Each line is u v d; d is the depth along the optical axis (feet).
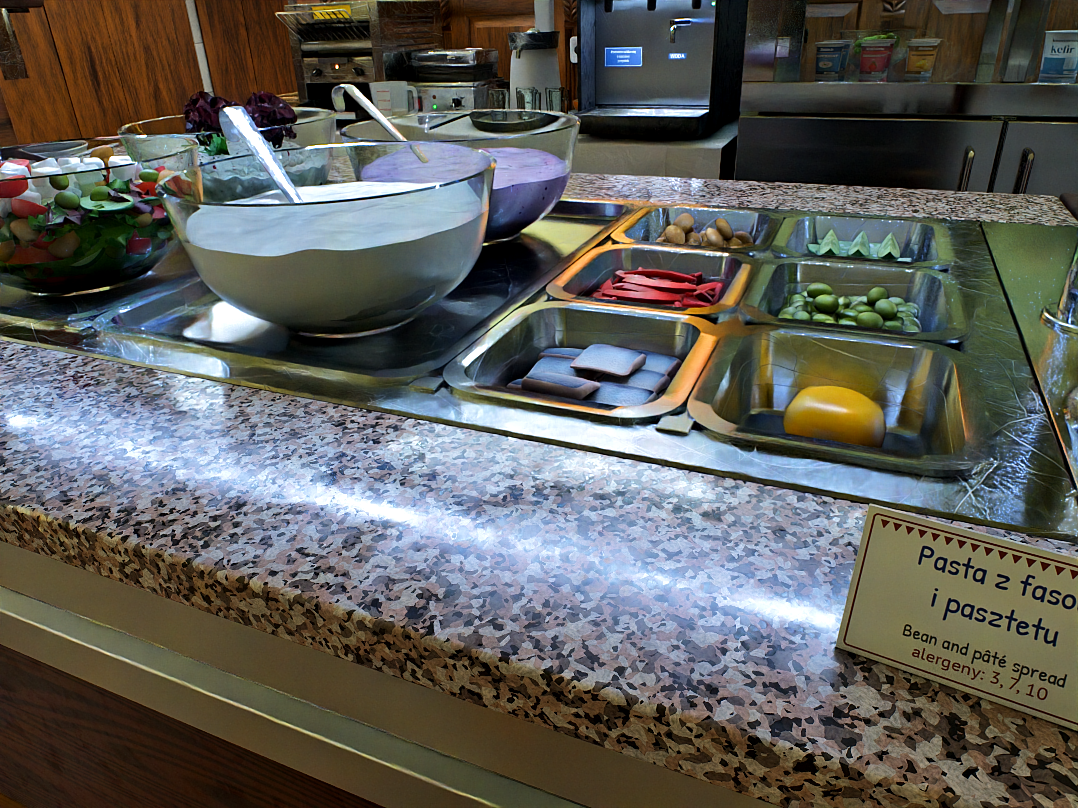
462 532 1.129
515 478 1.256
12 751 3.196
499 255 2.599
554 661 0.897
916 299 2.126
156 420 1.487
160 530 1.159
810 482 1.215
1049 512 1.121
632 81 6.957
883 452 1.261
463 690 0.955
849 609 0.889
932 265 2.150
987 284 2.029
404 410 1.489
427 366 1.642
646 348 1.898
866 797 0.764
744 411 1.806
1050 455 1.260
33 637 2.306
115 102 10.866
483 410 1.477
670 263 2.381
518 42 7.870
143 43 11.096
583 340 1.961
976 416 1.359
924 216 2.696
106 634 2.211
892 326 1.905
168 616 1.218
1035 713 0.800
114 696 2.510
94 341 1.881
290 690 1.166
